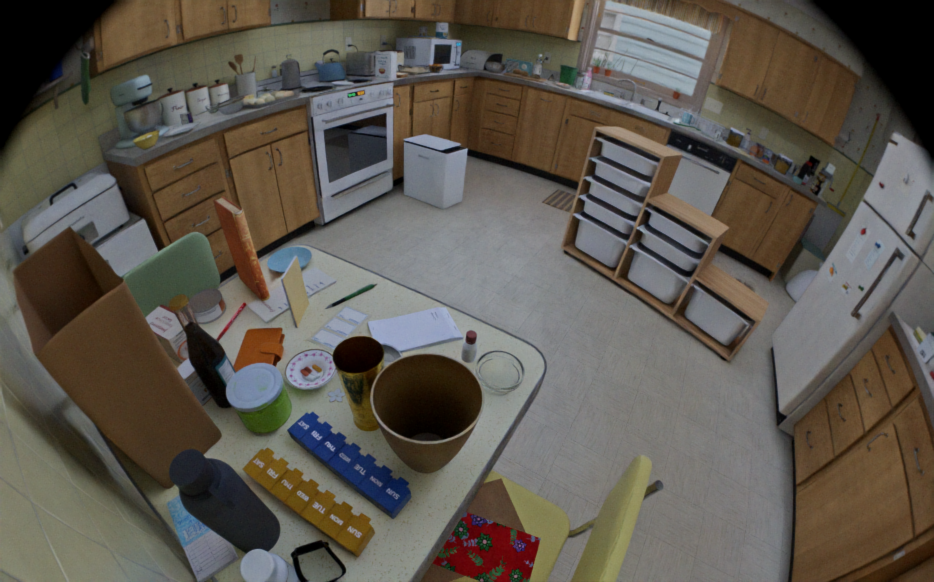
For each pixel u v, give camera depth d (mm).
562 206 3019
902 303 921
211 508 340
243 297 805
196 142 1354
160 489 502
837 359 1267
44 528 163
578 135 2907
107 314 318
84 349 305
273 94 1686
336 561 455
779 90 1874
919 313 875
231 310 775
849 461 1035
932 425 622
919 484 621
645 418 1651
